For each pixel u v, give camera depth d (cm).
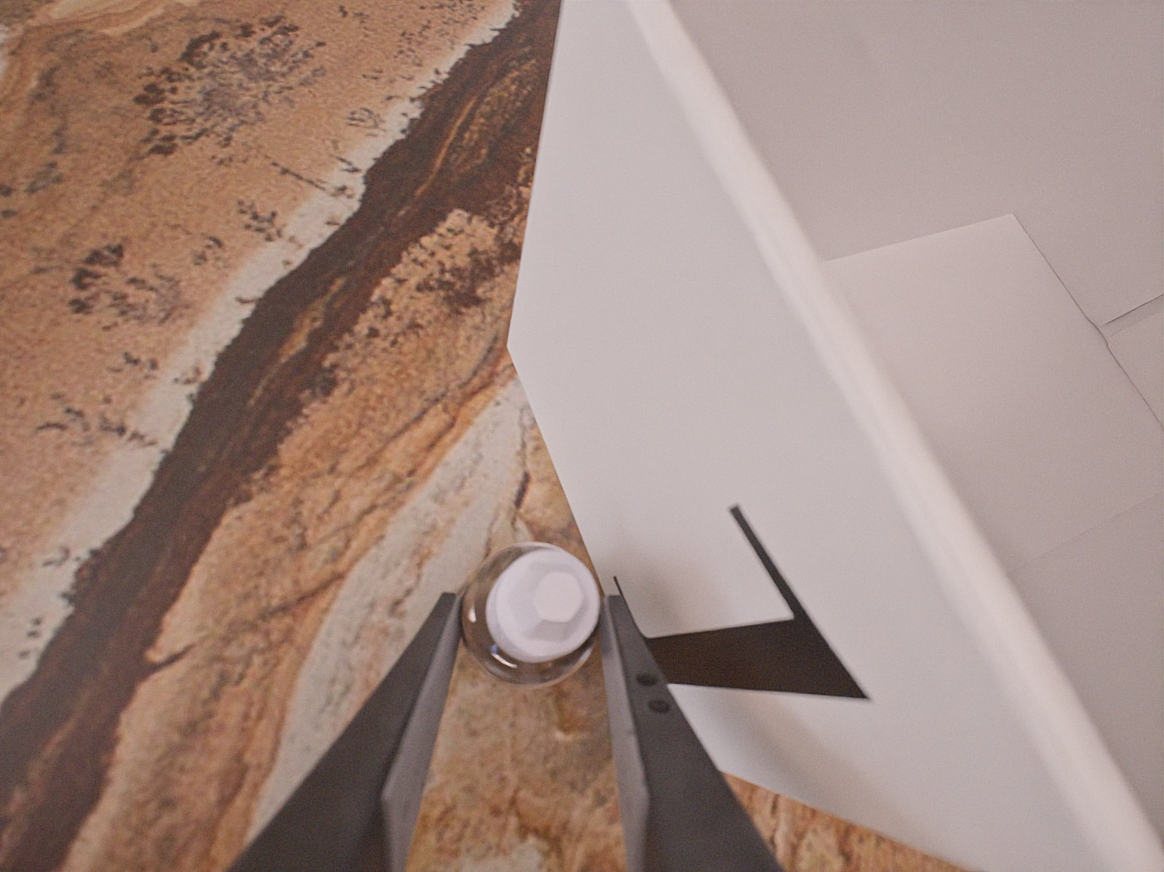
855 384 6.7
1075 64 18.6
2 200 19.5
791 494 8.2
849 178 19.7
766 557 9.3
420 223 22.4
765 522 9.0
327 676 16.6
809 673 9.1
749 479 9.1
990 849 6.7
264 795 15.3
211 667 16.1
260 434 18.5
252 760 15.5
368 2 25.8
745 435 8.9
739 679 11.5
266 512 17.7
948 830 7.3
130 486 17.2
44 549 16.3
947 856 7.4
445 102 24.7
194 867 14.6
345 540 17.9
